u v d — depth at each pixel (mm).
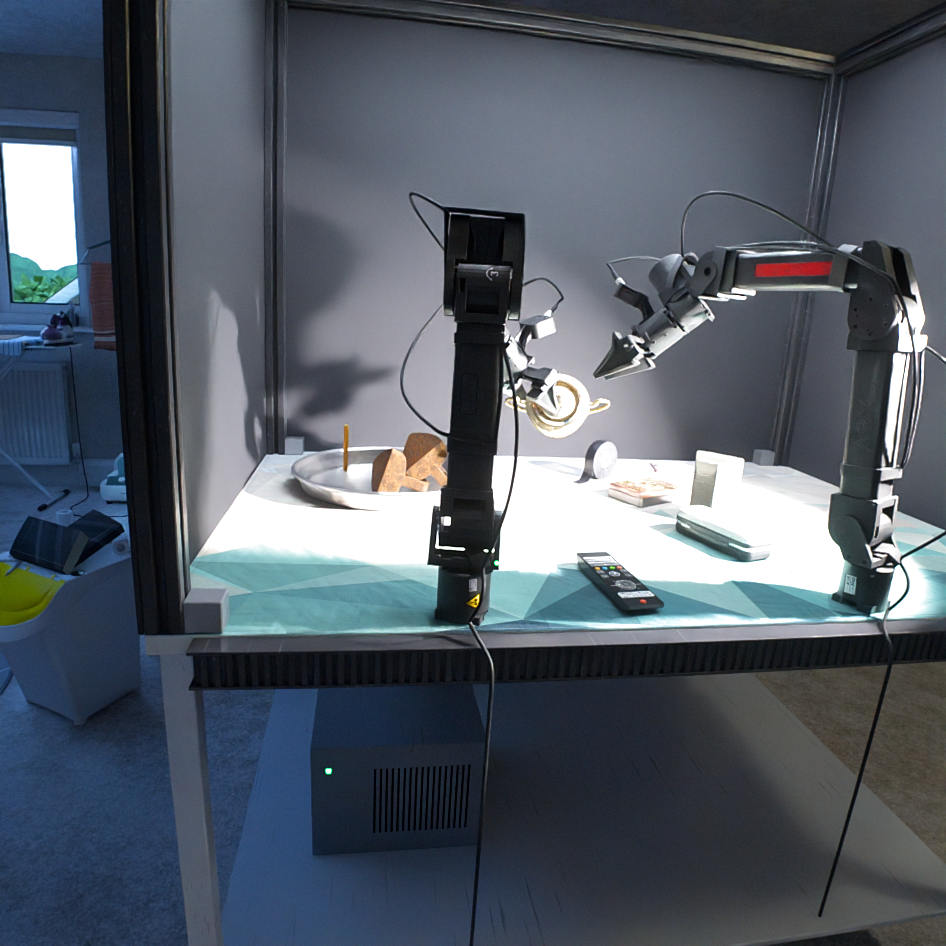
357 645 674
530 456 1597
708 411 1637
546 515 1141
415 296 1461
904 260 775
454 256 718
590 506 1211
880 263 743
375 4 1265
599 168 1449
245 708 1868
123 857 1325
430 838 1127
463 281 761
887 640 751
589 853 1142
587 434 1605
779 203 1530
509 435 1576
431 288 1462
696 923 1008
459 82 1362
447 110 1372
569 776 1340
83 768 1572
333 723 1116
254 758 1663
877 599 807
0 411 3613
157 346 591
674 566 937
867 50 1336
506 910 1019
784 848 1168
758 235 1542
